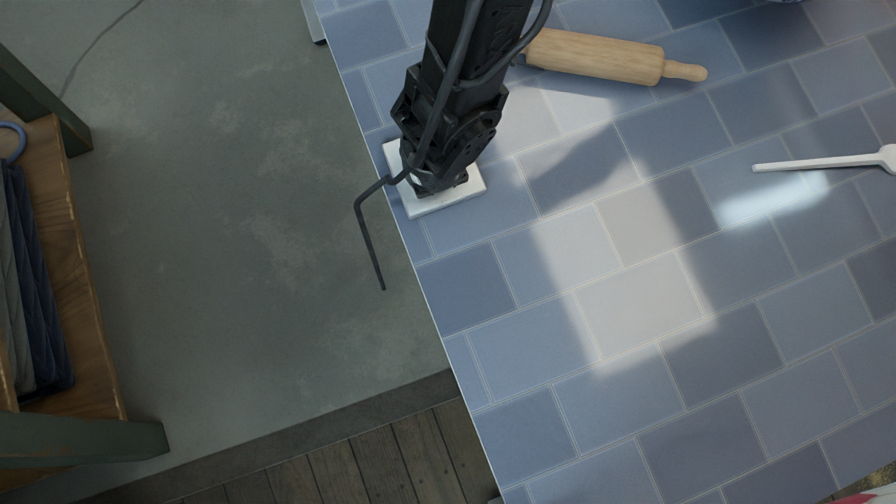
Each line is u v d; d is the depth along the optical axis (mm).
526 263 672
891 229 691
